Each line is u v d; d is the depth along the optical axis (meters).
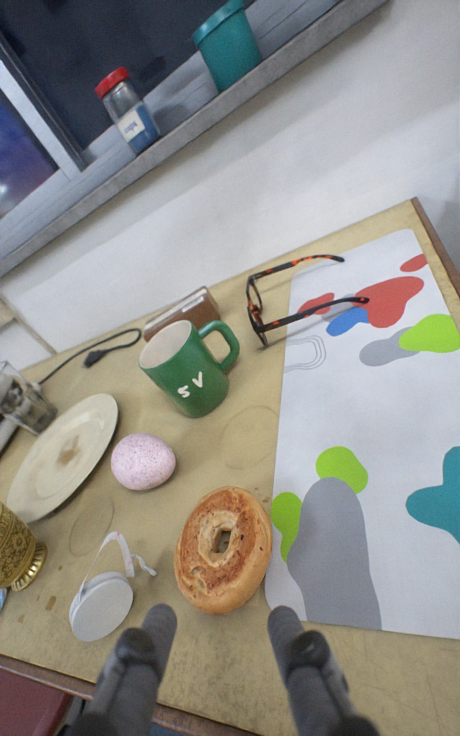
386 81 0.430
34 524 0.454
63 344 0.910
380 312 0.377
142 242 0.655
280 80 0.450
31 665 0.309
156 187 0.578
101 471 0.455
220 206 0.578
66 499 0.454
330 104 0.457
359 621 0.207
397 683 0.182
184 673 0.239
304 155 0.503
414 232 0.448
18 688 0.626
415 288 0.374
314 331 0.415
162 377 0.378
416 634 0.190
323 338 0.398
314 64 0.433
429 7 0.382
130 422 0.499
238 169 0.534
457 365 0.286
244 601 0.235
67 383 0.742
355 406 0.312
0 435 0.658
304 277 0.514
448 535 0.212
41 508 0.441
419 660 0.184
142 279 0.714
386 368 0.322
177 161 0.543
